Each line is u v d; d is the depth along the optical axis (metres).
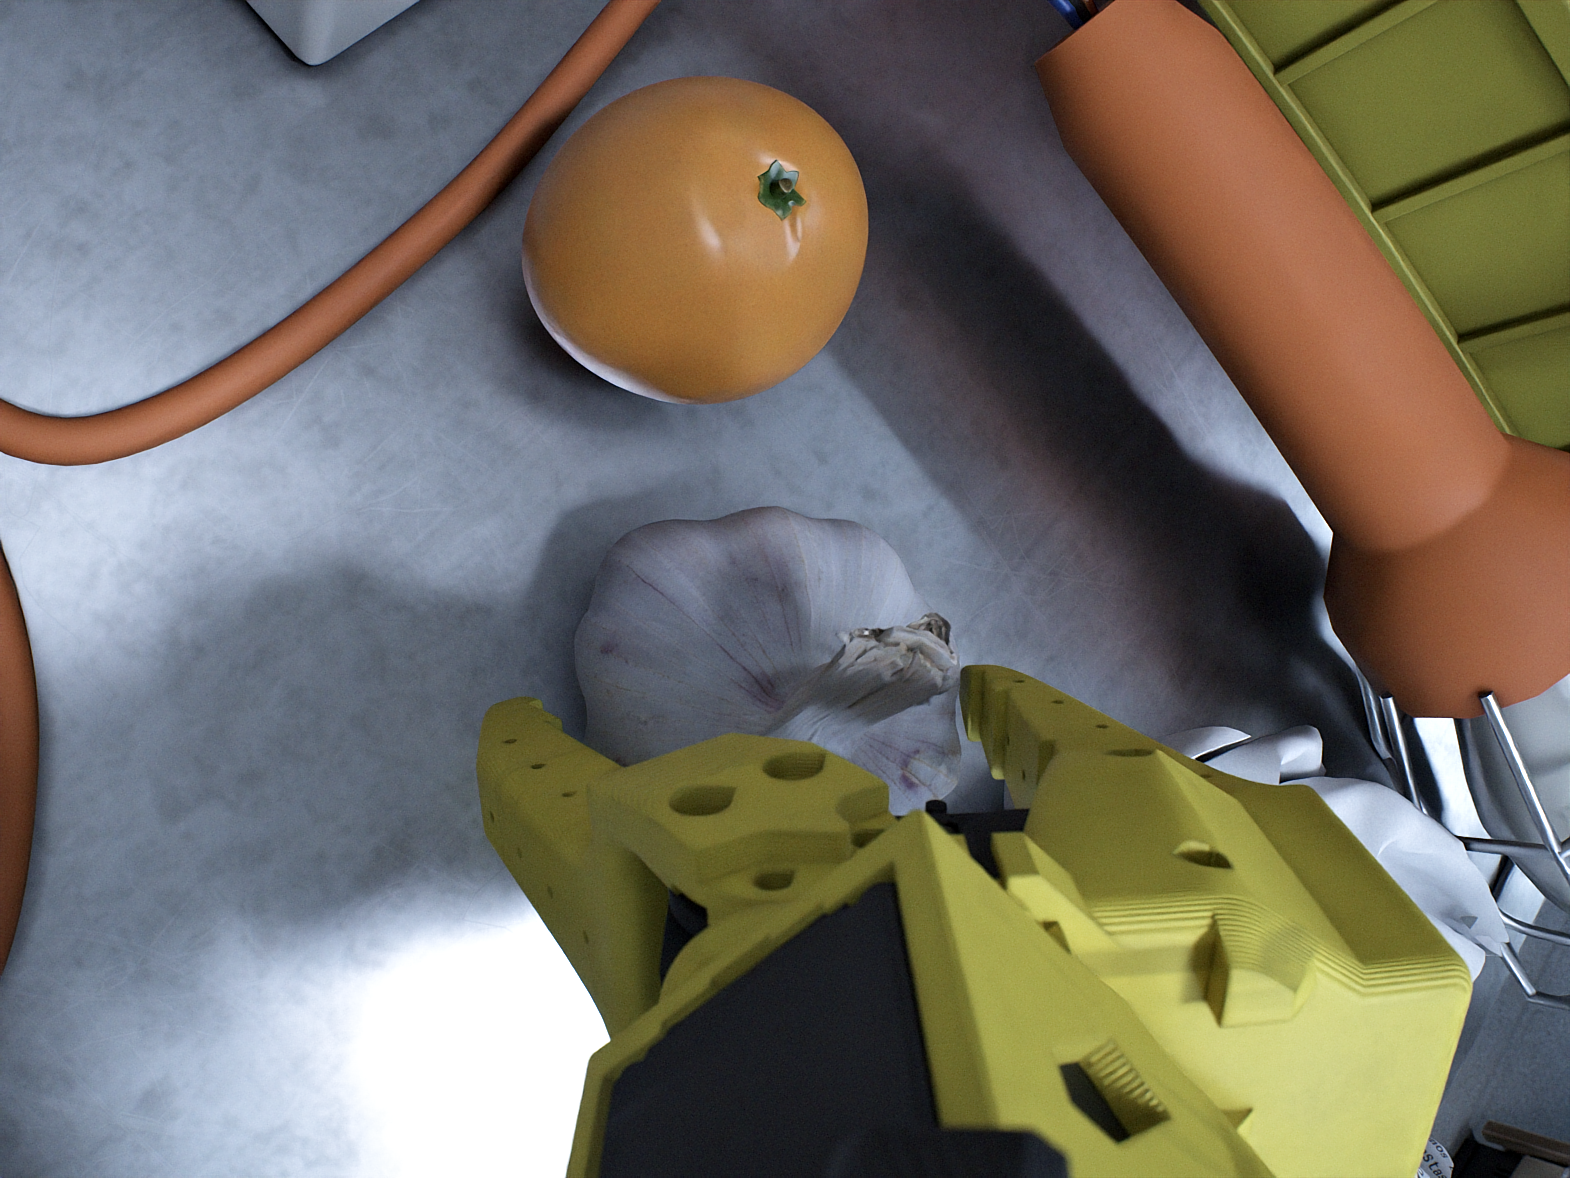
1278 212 0.181
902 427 0.210
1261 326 0.190
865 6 0.216
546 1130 0.172
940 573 0.210
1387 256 0.413
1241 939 0.078
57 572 0.152
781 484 0.199
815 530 0.162
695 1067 0.065
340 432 0.170
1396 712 0.219
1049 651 0.219
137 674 0.155
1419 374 0.189
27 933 0.145
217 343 0.164
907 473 0.210
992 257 0.222
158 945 0.152
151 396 0.159
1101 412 0.230
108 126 0.159
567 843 0.118
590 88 0.188
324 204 0.172
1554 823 0.214
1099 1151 0.051
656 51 0.197
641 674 0.150
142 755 0.154
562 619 0.181
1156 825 0.090
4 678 0.142
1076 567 0.223
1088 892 0.082
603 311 0.151
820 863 0.092
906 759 0.157
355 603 0.169
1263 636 0.243
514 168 0.179
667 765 0.108
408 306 0.176
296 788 0.163
